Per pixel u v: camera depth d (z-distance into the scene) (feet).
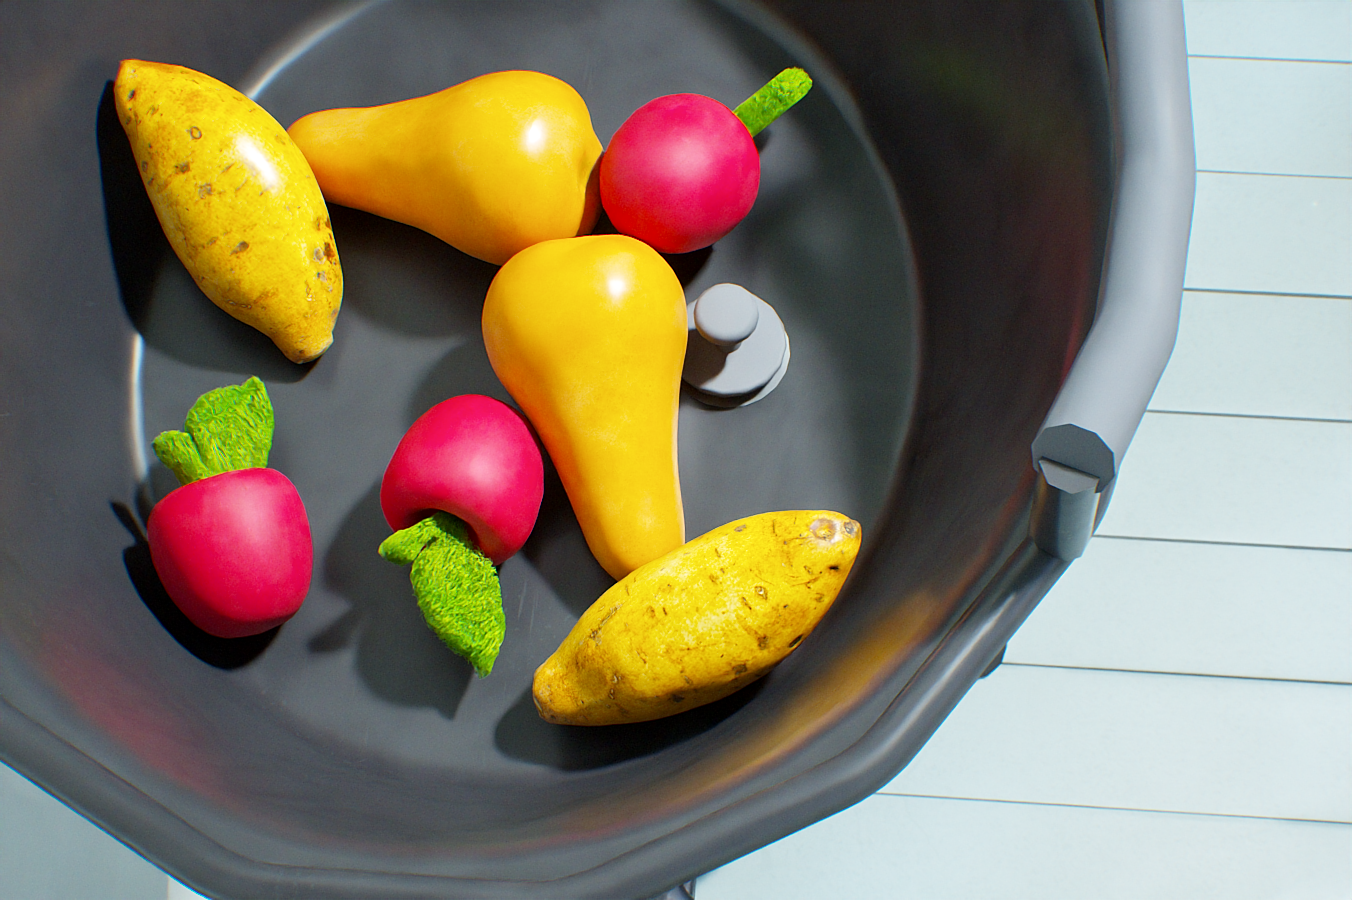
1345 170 6.078
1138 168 2.805
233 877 2.624
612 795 2.872
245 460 3.159
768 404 3.248
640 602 2.980
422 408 3.266
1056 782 5.578
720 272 3.317
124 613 3.036
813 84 3.410
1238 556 5.745
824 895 5.510
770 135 3.386
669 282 3.131
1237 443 5.842
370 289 3.329
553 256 3.102
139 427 3.270
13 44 3.141
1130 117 2.827
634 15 3.460
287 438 3.259
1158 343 2.686
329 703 3.131
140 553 3.172
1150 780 5.571
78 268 3.240
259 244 3.194
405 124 3.224
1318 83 6.164
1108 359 2.639
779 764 2.673
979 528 2.822
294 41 3.456
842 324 3.284
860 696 2.705
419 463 3.058
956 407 3.124
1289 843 5.509
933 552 2.929
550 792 3.002
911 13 3.261
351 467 3.241
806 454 3.222
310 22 3.461
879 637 2.859
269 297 3.213
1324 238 6.017
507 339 3.097
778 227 3.337
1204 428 5.859
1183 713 5.621
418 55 3.451
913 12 3.258
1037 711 5.636
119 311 3.303
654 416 3.102
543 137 3.151
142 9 3.288
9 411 3.053
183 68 3.244
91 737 2.715
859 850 5.542
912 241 3.315
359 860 2.649
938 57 3.235
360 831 2.717
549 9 3.468
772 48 3.433
